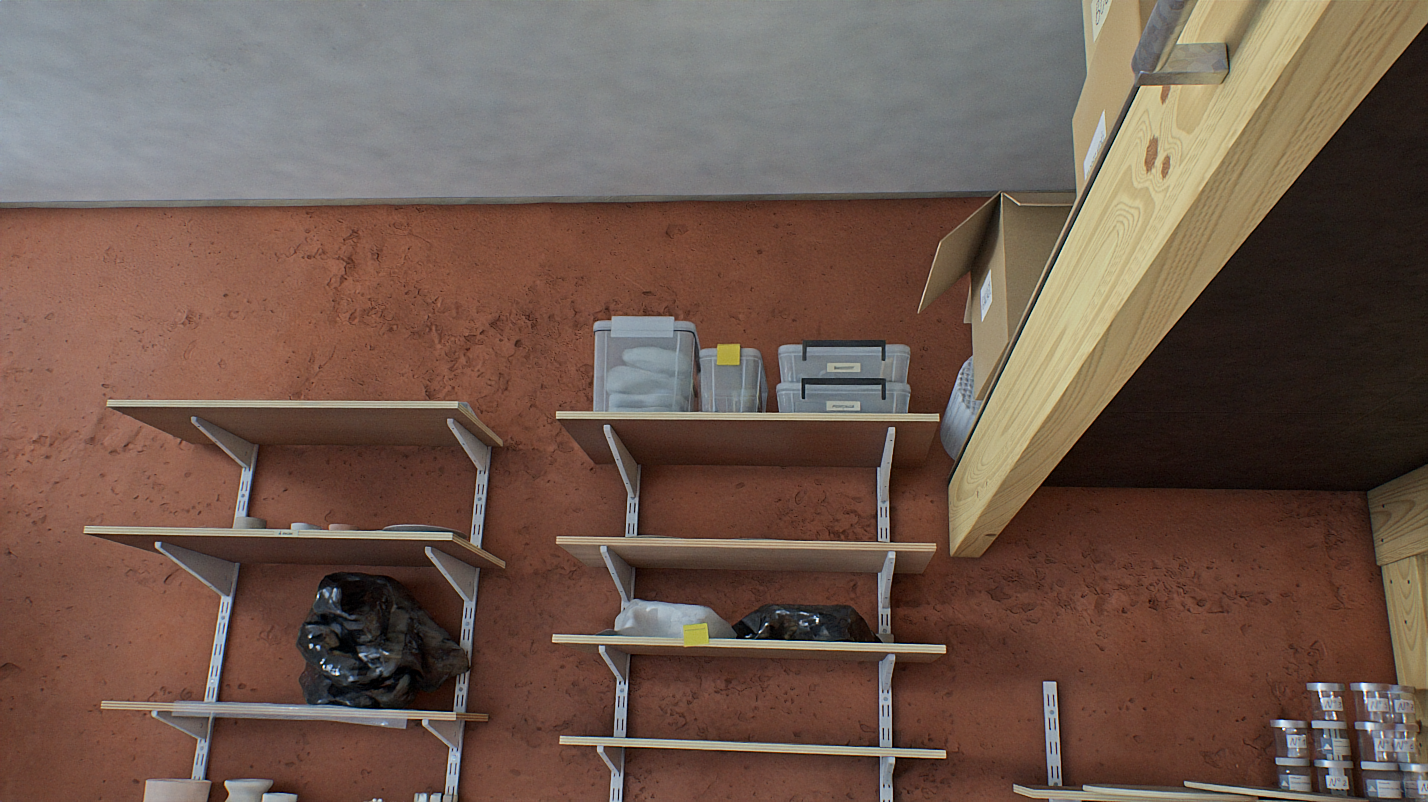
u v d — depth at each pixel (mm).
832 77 2379
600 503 2731
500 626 2664
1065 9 2135
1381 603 2490
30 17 2284
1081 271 1275
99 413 2925
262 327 2954
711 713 2563
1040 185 2804
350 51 2355
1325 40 692
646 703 2583
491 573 2703
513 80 2435
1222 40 826
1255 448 2247
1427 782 2185
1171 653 2505
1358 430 2100
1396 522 2429
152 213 3091
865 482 2682
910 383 2742
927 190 2847
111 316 3013
